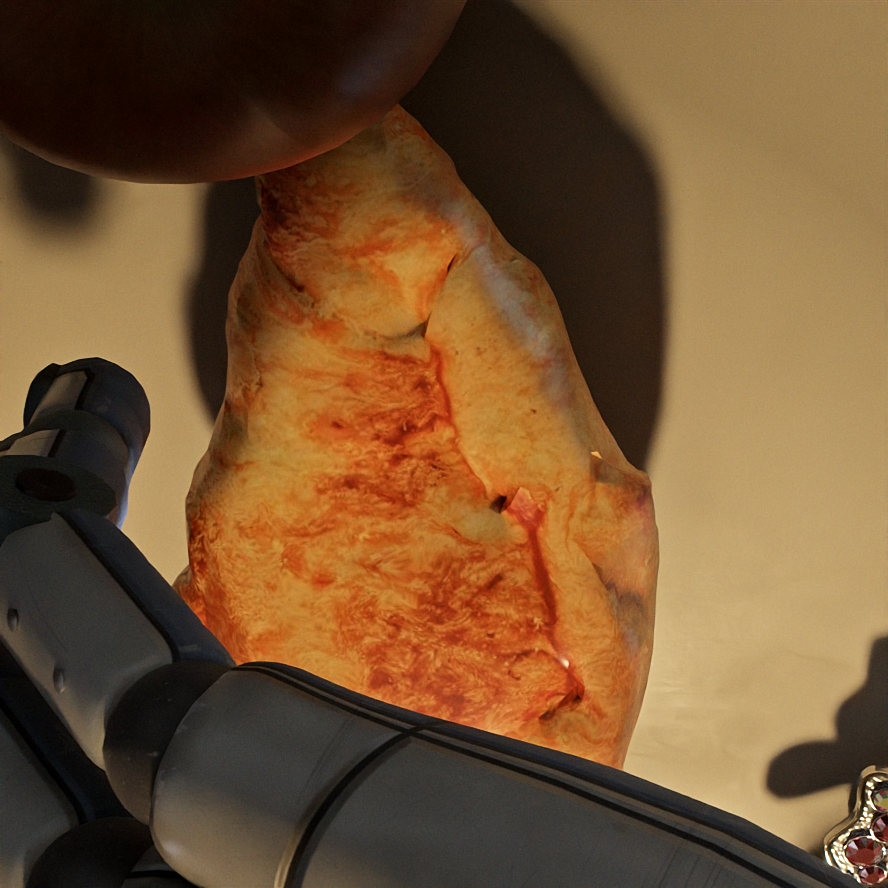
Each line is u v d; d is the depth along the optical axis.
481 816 0.171
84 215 0.300
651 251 0.295
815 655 0.331
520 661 0.287
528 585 0.284
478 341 0.273
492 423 0.277
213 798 0.178
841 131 0.283
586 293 0.300
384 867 0.172
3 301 0.309
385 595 0.286
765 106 0.282
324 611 0.287
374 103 0.233
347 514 0.283
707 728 0.341
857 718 0.338
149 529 0.330
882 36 0.275
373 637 0.288
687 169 0.288
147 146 0.231
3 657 0.220
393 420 0.278
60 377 0.237
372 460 0.280
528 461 0.277
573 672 0.288
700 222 0.292
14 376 0.316
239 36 0.218
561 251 0.297
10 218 0.302
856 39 0.276
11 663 0.219
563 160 0.289
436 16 0.229
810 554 0.321
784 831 0.352
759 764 0.345
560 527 0.280
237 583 0.287
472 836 0.171
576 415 0.277
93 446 0.220
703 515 0.319
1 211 0.301
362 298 0.274
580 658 0.286
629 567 0.286
